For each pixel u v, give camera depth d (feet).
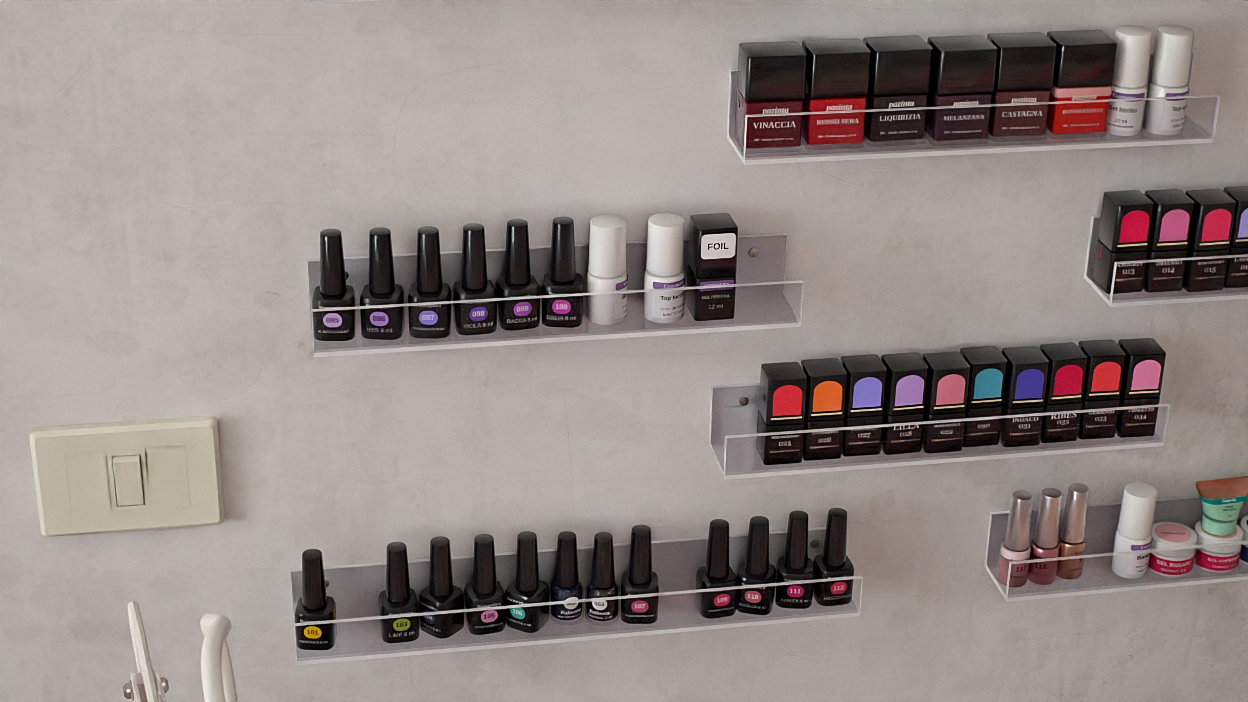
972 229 4.523
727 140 4.324
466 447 4.536
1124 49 4.274
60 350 4.262
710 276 4.317
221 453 4.434
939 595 4.947
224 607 4.605
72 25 3.970
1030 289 4.617
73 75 4.013
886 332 4.599
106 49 4.002
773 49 4.163
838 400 4.508
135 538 4.488
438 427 4.501
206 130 4.111
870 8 4.251
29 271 4.174
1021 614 5.018
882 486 4.779
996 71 4.237
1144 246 4.487
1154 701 5.219
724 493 4.709
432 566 4.555
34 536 4.442
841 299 4.541
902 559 4.881
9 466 4.358
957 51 4.184
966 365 4.534
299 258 4.268
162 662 4.640
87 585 4.518
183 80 4.058
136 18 3.986
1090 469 4.864
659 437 4.613
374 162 4.205
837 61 4.156
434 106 4.175
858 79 4.180
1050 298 4.636
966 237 4.529
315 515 4.543
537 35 4.148
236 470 4.459
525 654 4.807
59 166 4.089
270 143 4.147
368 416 4.459
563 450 4.583
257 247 4.241
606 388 4.534
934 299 4.583
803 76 4.152
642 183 4.333
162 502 4.428
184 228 4.194
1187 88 4.330
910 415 4.561
